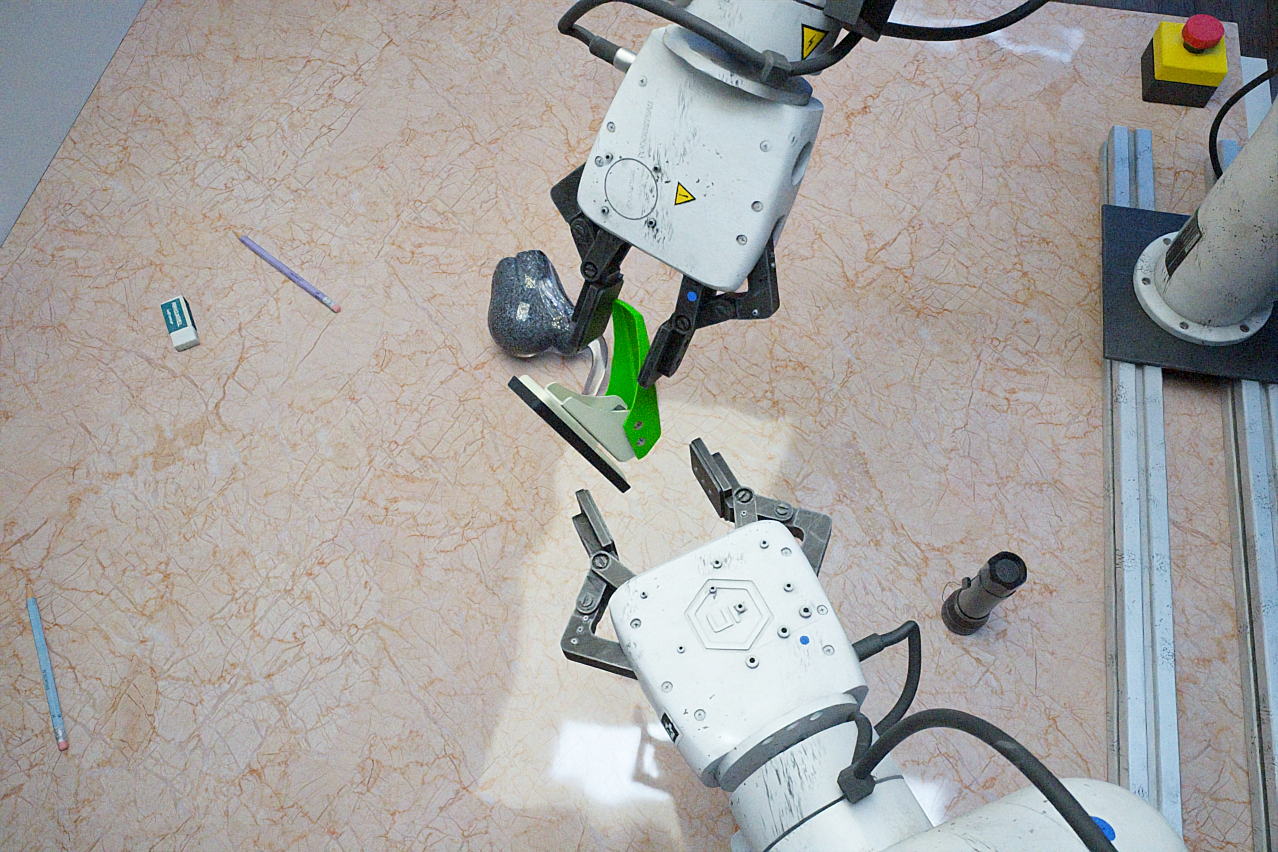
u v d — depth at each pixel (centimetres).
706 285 48.1
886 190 102.6
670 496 87.6
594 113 107.7
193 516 87.2
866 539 85.7
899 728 34.8
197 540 86.2
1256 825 74.5
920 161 104.3
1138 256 93.0
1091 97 108.1
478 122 107.3
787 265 98.5
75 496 88.2
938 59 110.8
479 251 99.7
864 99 108.2
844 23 41.0
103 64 110.9
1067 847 31.8
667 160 45.6
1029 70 109.9
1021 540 85.5
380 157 105.2
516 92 109.2
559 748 78.2
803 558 47.3
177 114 108.2
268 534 86.4
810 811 39.4
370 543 85.9
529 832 75.5
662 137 45.2
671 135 45.0
